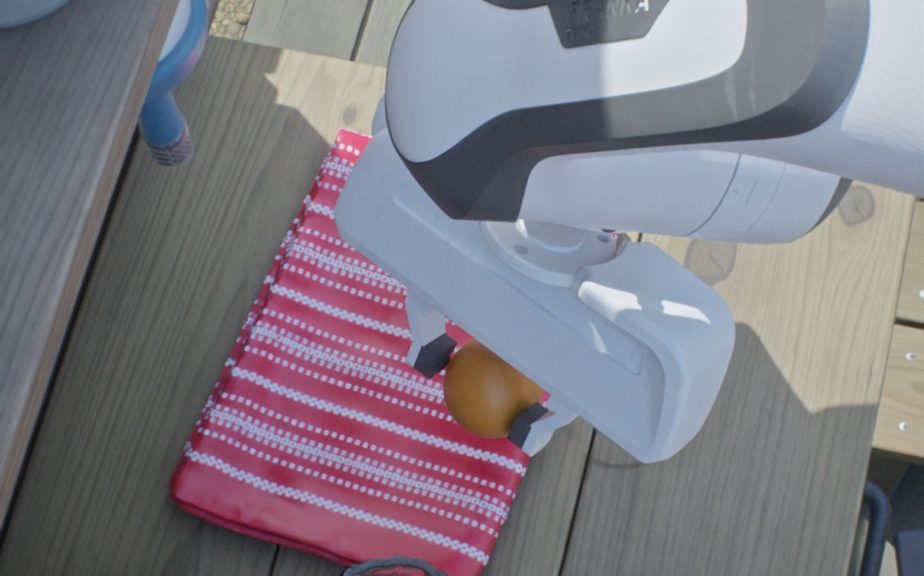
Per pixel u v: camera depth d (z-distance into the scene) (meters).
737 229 0.724
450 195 0.691
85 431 1.034
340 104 1.100
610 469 1.013
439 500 0.994
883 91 0.520
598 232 0.896
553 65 0.624
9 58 0.680
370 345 1.035
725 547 0.994
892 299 1.041
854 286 1.045
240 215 1.077
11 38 0.684
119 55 0.678
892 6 0.516
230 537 1.009
